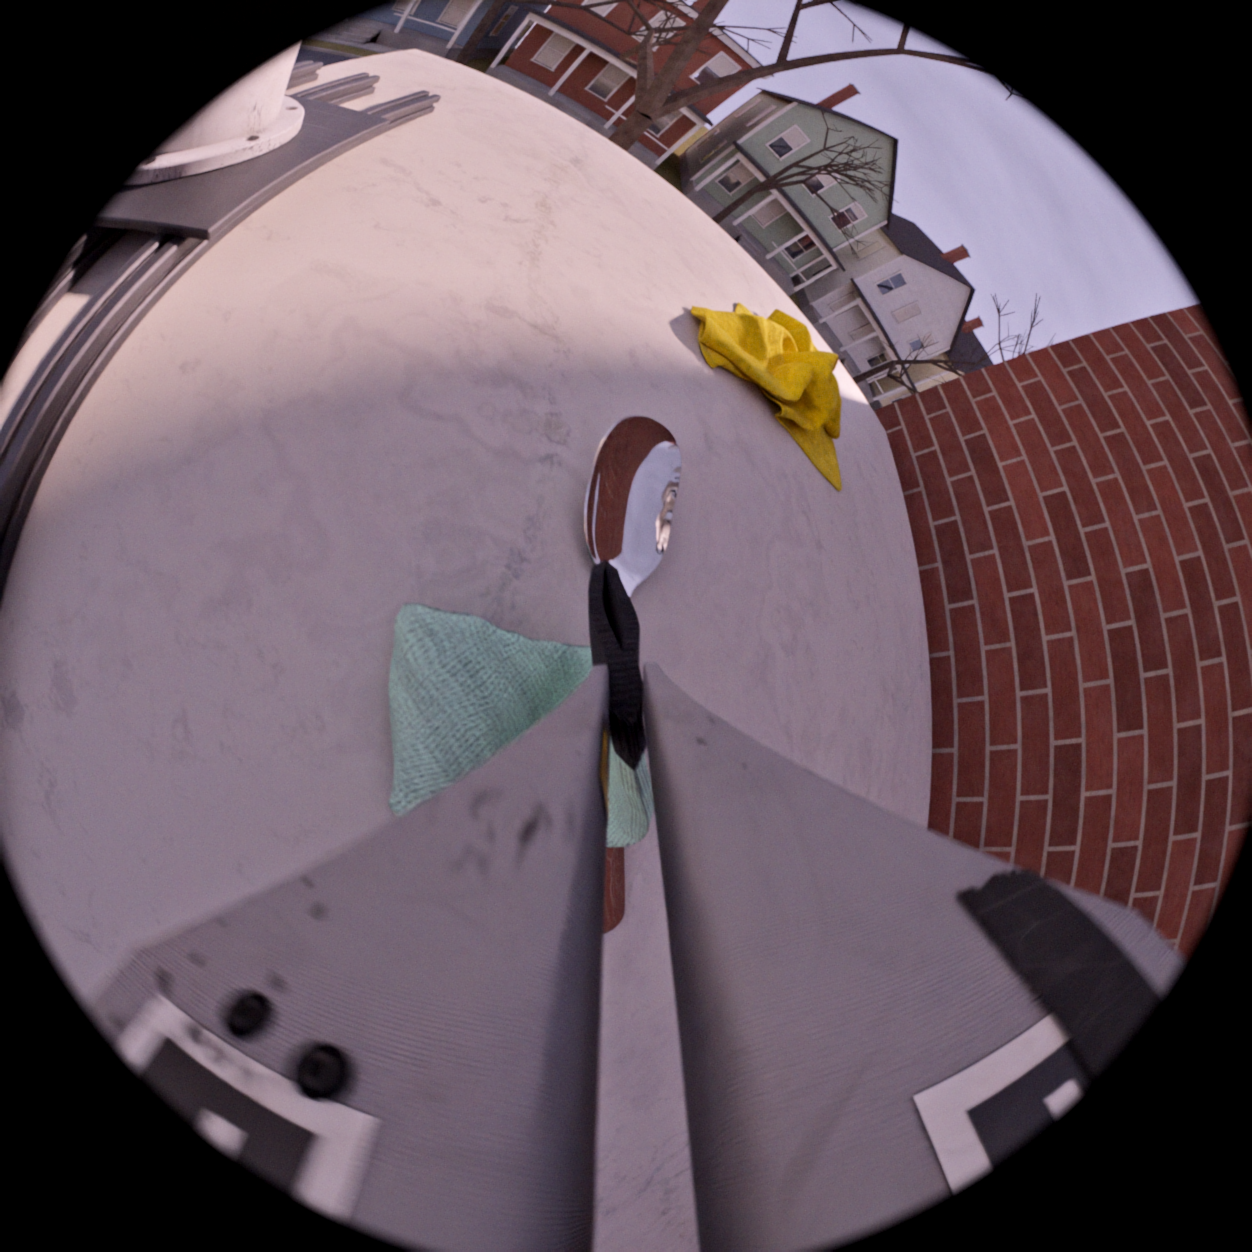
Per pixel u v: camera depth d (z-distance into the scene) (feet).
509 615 0.518
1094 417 1.377
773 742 0.851
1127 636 1.213
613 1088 0.445
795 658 0.964
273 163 0.219
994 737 1.849
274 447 0.346
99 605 0.199
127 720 0.210
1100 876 0.983
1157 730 0.940
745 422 1.023
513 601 0.524
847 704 1.153
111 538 0.210
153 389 0.232
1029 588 1.822
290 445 0.359
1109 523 1.350
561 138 0.822
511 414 0.562
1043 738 1.579
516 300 0.597
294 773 0.325
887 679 1.482
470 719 0.385
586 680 0.282
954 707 2.121
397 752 0.360
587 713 0.218
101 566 0.201
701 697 0.720
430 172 0.494
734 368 1.013
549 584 0.562
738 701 0.788
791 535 1.061
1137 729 1.061
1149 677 1.048
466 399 0.517
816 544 1.169
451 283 0.516
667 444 0.646
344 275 0.396
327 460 0.389
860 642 1.303
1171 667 0.922
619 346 0.748
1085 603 1.482
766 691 0.858
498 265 0.582
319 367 0.381
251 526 0.327
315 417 0.379
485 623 0.432
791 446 1.202
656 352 0.827
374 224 0.423
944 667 2.239
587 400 0.664
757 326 1.066
